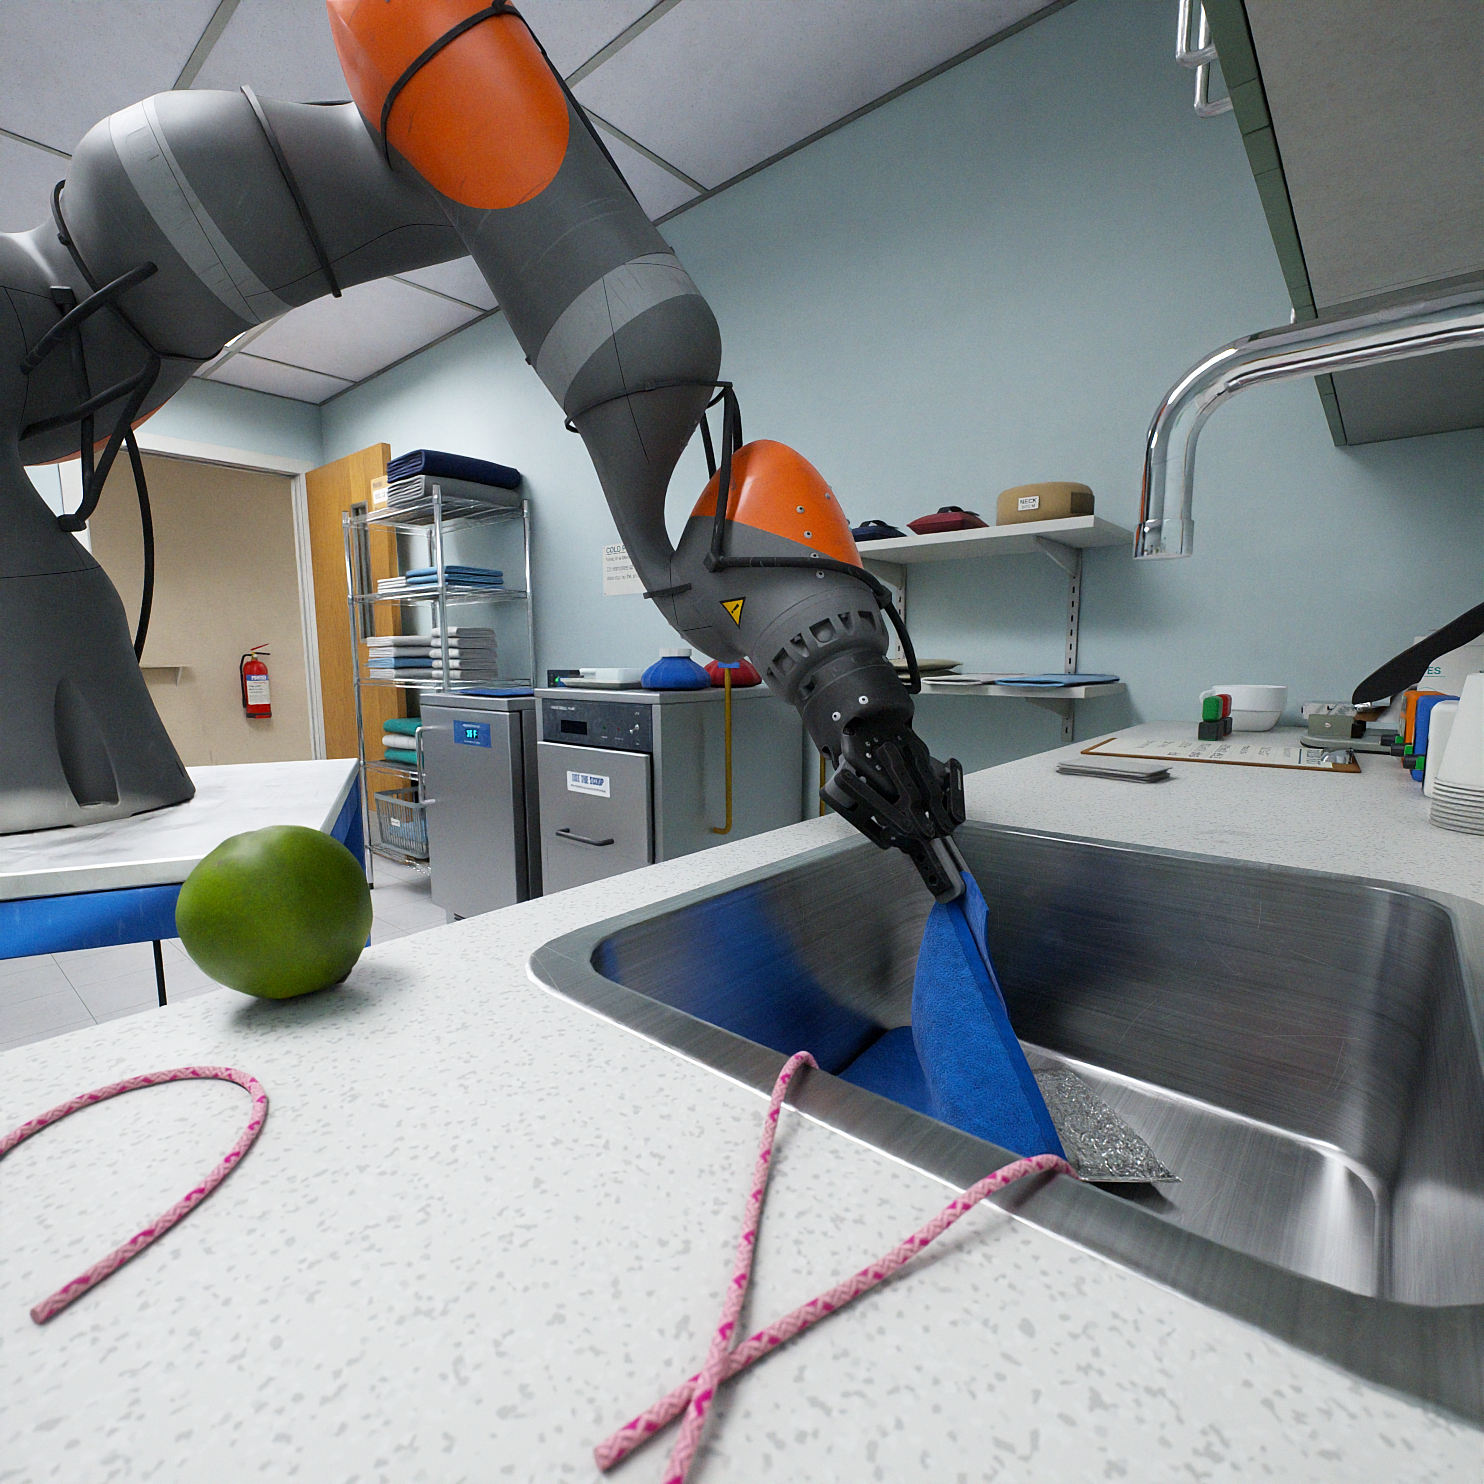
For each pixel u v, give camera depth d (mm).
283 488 5349
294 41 1710
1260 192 624
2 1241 191
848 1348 161
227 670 5179
